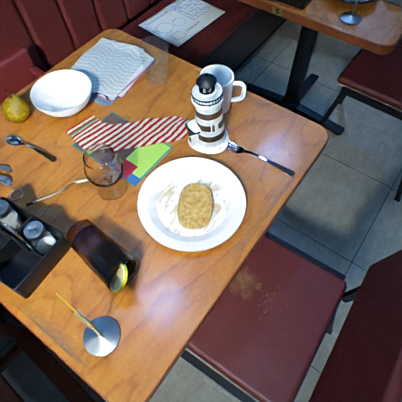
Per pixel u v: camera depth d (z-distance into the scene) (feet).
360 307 2.536
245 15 5.623
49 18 4.413
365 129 6.231
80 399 3.362
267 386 2.842
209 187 2.646
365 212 5.373
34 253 2.238
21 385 4.211
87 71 3.249
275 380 2.863
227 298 3.209
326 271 3.338
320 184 5.643
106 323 2.140
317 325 3.080
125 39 3.603
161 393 4.154
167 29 5.267
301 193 5.560
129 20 5.879
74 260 2.375
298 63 5.545
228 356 2.959
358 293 2.722
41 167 2.778
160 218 2.515
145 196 2.557
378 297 2.376
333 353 2.478
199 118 2.611
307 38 5.174
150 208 2.525
